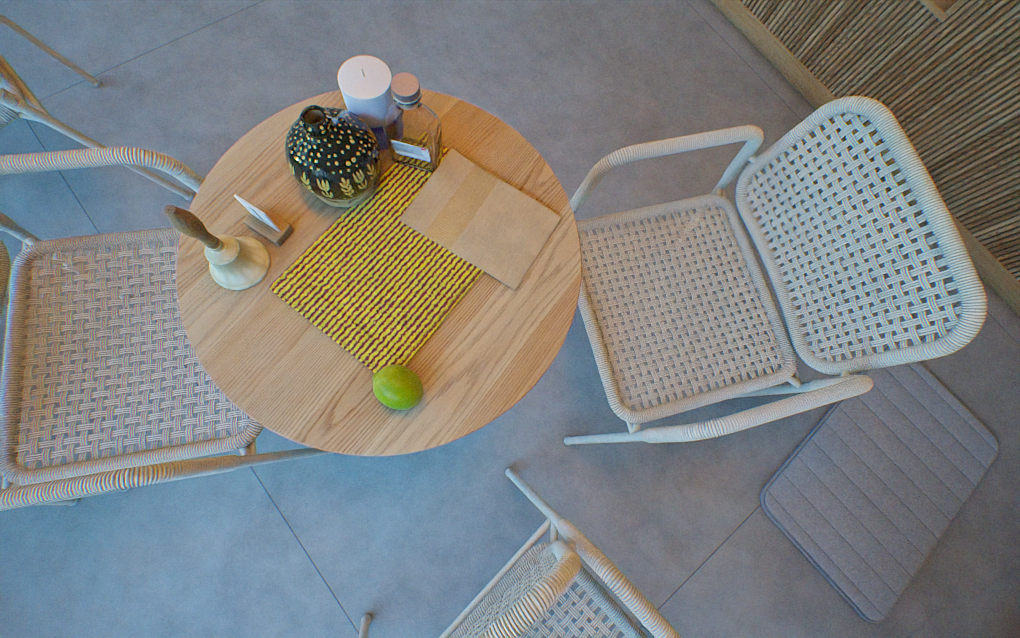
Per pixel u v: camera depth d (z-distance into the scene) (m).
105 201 1.399
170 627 1.145
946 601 1.368
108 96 1.487
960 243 0.715
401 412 0.620
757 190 1.023
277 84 1.565
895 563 1.363
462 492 1.299
